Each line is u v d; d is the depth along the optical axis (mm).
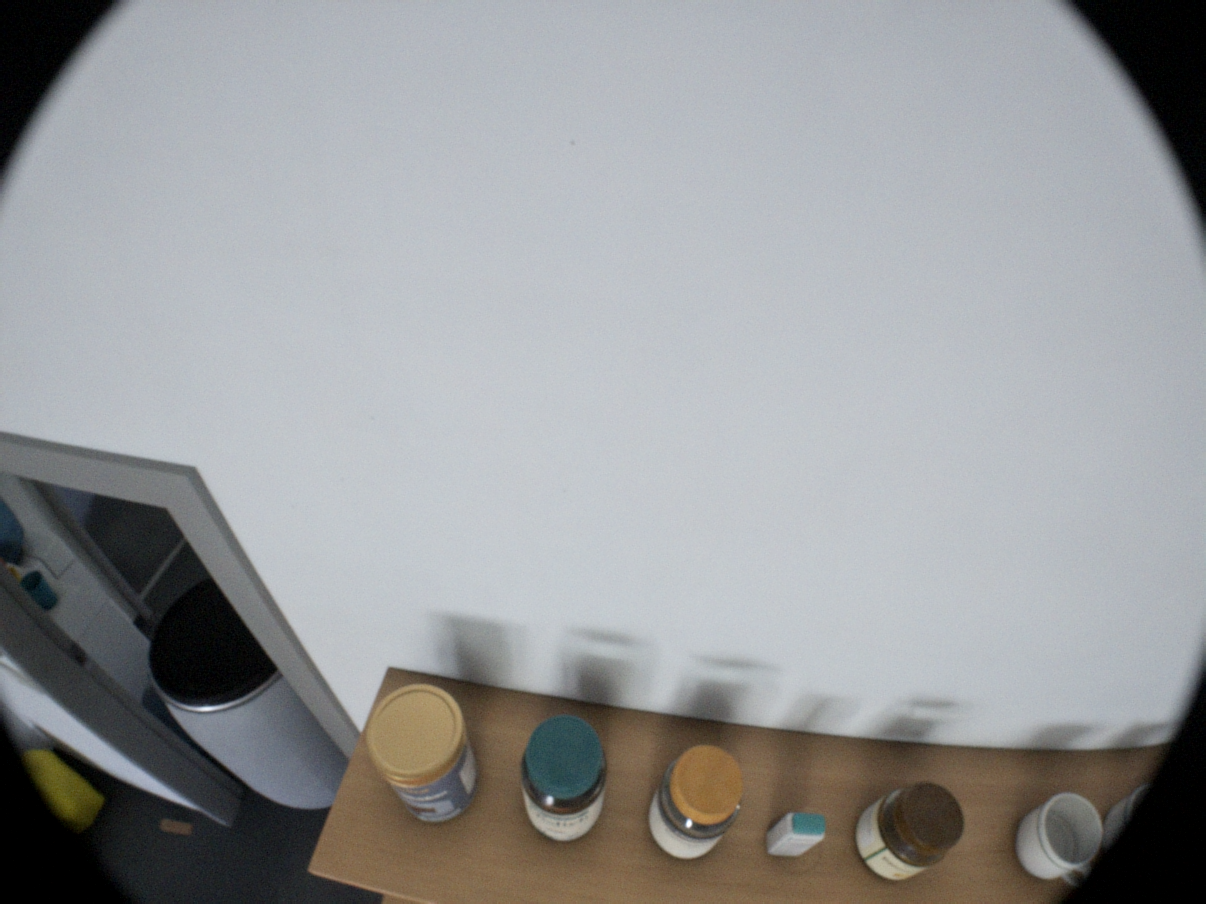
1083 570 380
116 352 378
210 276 324
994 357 285
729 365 315
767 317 292
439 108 247
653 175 254
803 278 276
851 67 213
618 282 292
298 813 1957
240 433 414
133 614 2417
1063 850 481
